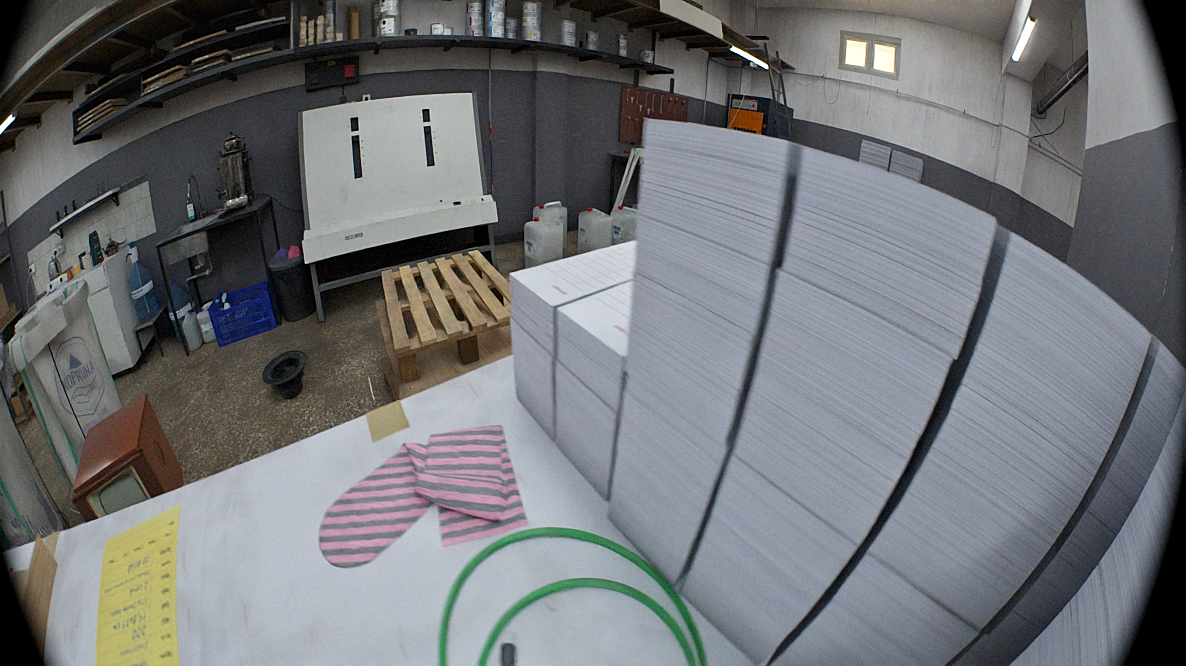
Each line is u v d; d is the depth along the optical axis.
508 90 3.468
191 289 2.038
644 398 0.231
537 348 0.351
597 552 0.272
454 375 1.340
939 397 0.106
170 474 0.866
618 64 4.105
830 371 0.128
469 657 0.192
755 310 0.153
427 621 0.207
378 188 2.611
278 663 0.141
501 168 3.739
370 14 2.392
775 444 0.156
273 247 2.530
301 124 2.169
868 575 0.117
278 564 0.205
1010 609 0.051
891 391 0.106
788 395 0.146
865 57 3.662
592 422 0.302
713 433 0.188
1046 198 1.748
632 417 0.245
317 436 0.336
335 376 1.907
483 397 0.426
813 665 0.145
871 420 0.115
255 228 2.364
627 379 0.241
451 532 0.272
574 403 0.319
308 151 2.236
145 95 1.062
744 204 0.147
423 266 1.854
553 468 0.345
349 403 1.735
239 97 1.905
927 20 2.599
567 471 0.343
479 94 3.305
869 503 0.117
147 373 1.474
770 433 0.157
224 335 1.988
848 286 0.117
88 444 0.451
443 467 0.321
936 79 2.806
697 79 5.004
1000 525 0.064
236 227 2.234
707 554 0.208
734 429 0.187
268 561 0.203
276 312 2.268
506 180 3.823
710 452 0.194
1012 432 0.063
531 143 3.840
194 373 1.645
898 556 0.105
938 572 0.087
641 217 0.197
